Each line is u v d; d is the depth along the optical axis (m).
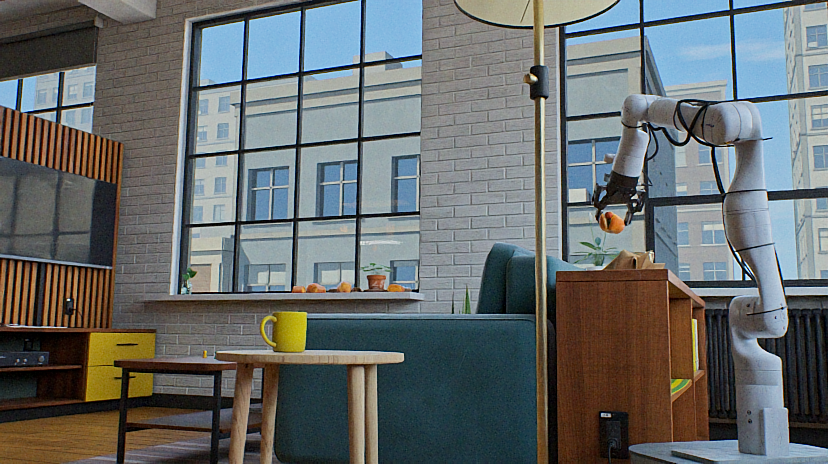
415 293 4.639
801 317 3.923
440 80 4.919
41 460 3.180
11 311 4.936
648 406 1.894
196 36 5.914
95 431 4.113
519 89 4.695
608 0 1.752
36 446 3.561
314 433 2.255
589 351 1.968
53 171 5.165
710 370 3.929
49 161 5.230
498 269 2.277
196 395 5.342
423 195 4.862
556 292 2.022
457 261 4.712
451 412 2.100
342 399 2.233
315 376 2.275
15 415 4.522
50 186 5.137
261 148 5.522
